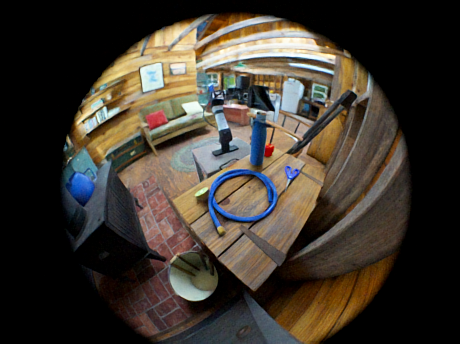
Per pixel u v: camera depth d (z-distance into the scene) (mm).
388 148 158
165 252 722
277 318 250
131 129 1589
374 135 192
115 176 598
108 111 972
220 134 730
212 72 3801
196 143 1949
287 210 408
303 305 219
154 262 649
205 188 442
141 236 569
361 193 333
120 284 423
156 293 482
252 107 390
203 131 2402
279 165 601
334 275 208
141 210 971
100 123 884
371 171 260
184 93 1973
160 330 261
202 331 180
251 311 147
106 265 278
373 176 258
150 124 1583
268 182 486
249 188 485
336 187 431
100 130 1024
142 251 479
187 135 2289
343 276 173
